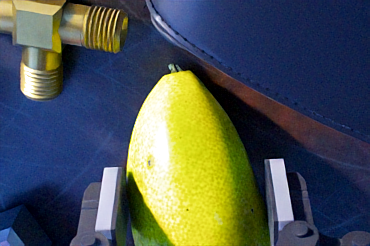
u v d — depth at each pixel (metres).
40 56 0.294
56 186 0.345
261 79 0.193
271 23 0.187
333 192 0.326
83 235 0.256
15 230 0.337
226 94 0.310
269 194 0.273
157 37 0.302
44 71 0.298
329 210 0.331
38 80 0.299
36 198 0.350
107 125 0.325
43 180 0.345
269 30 0.187
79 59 0.311
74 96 0.320
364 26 0.184
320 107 0.194
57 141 0.333
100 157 0.334
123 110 0.320
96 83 0.316
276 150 0.319
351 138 0.312
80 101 0.321
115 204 0.270
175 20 0.193
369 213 0.328
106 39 0.286
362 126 0.195
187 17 0.191
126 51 0.306
